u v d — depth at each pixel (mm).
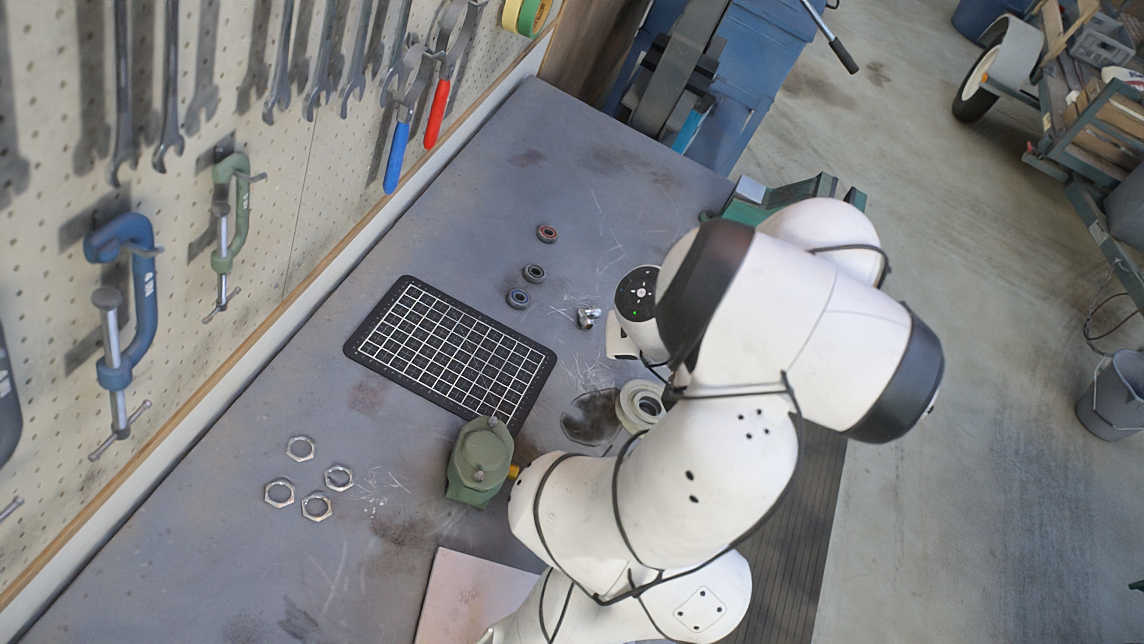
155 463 1137
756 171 3993
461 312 1527
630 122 2307
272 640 1073
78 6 554
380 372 1384
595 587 874
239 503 1170
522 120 1973
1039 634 2770
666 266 667
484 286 1592
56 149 603
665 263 673
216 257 869
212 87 753
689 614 852
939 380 641
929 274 3936
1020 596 2848
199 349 1015
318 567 1151
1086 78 4881
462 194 1736
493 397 1430
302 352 1361
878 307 643
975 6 6001
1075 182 4117
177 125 681
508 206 1761
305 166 1039
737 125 3751
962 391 3456
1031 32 4780
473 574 1199
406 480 1280
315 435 1276
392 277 1528
